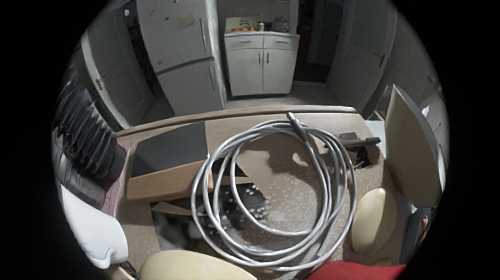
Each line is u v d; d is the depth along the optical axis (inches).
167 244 2.88
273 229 3.47
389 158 4.24
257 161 5.03
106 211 2.74
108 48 16.47
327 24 65.57
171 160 4.75
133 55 38.95
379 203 2.90
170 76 34.38
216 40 34.96
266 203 4.04
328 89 72.32
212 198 4.16
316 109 6.95
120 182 4.11
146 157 4.82
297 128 5.26
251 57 43.09
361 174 4.31
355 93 49.05
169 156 4.87
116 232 1.99
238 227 3.55
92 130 2.34
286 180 4.51
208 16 21.31
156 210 3.66
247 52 41.11
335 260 2.33
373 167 4.41
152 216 3.47
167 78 34.65
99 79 19.47
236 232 3.44
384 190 3.29
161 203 3.87
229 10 33.90
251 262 2.60
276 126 6.01
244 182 4.53
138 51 61.96
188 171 4.21
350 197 3.79
